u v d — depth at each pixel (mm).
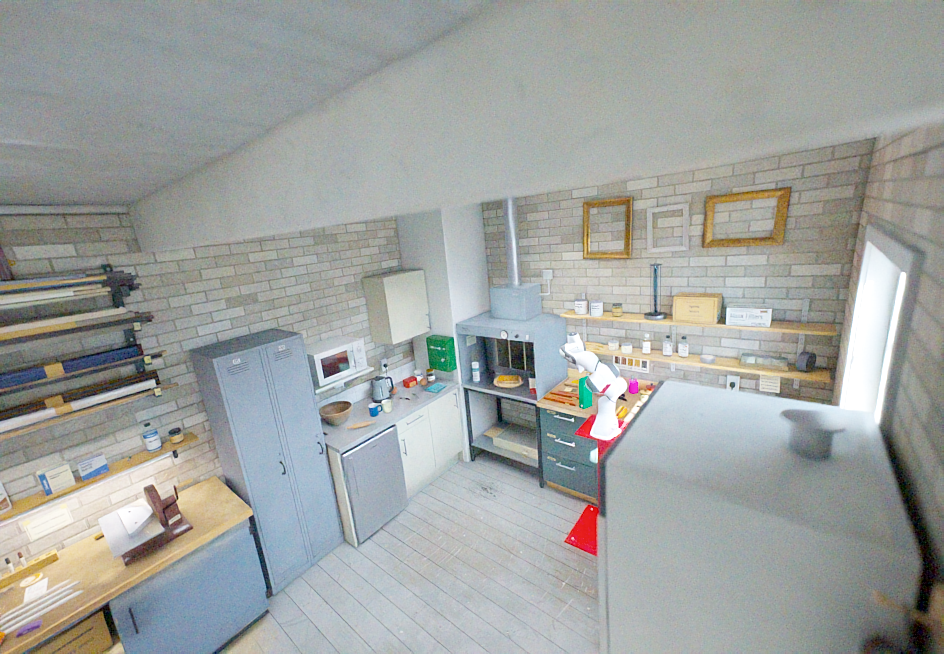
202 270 2710
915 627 853
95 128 1006
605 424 2704
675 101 505
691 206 2826
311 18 602
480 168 718
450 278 3717
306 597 2790
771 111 452
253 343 2689
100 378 2367
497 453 3906
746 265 2707
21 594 2047
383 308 3609
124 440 2475
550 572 2767
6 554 2175
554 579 2711
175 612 2220
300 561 2959
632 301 3259
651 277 3117
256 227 1360
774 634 925
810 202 2437
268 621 2652
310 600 2763
